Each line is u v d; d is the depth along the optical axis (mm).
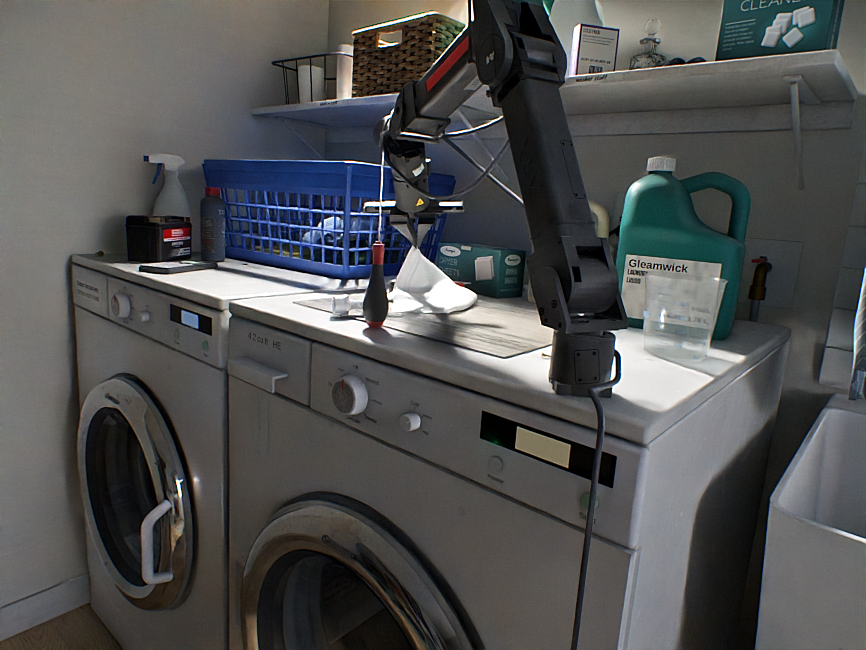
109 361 1282
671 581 642
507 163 1482
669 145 1218
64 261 1408
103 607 1475
